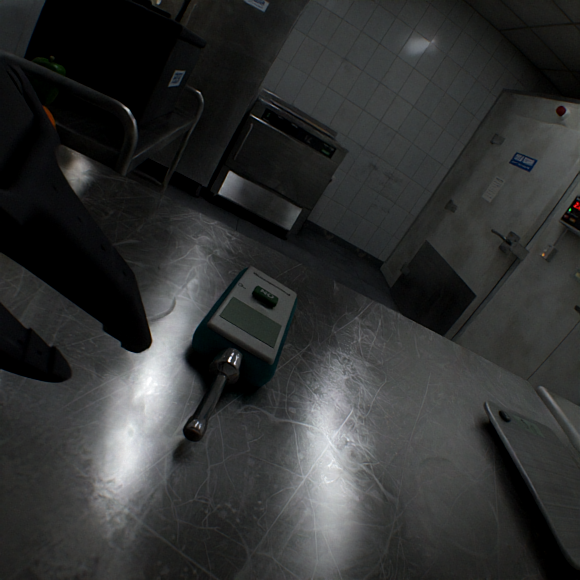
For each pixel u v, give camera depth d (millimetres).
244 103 2673
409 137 3641
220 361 244
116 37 770
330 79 3336
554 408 629
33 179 71
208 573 149
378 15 3065
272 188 3071
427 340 543
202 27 2383
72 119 713
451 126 3603
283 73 3284
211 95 2624
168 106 1159
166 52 815
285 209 3178
